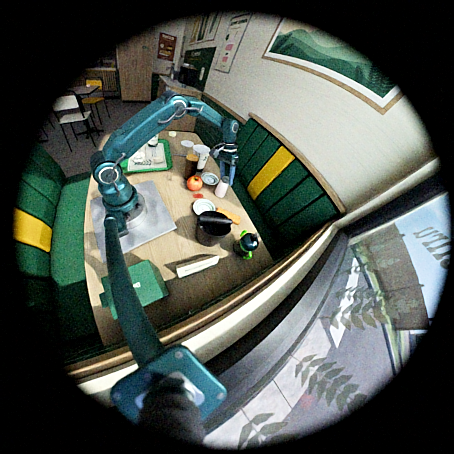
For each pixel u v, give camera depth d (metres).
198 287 0.370
